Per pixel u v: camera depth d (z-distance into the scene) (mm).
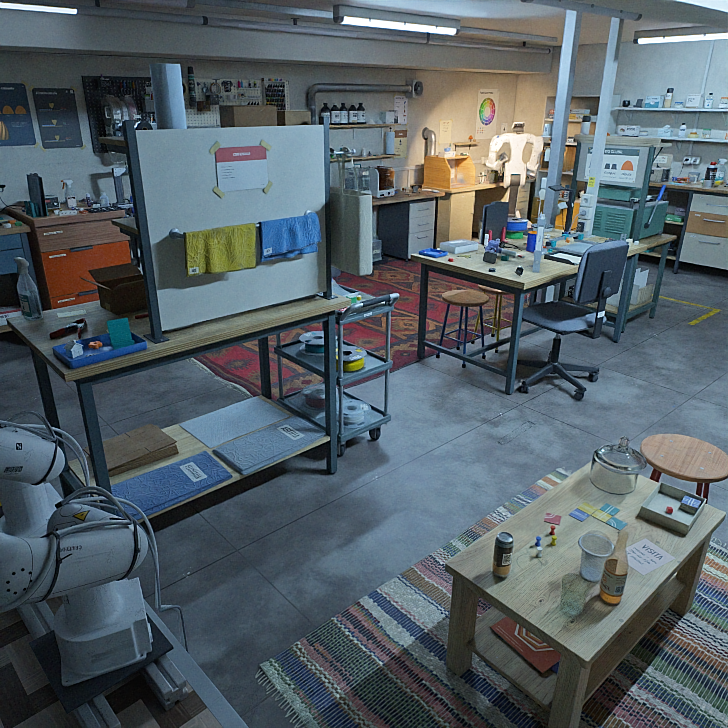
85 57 4625
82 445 3257
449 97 7290
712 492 2896
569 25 4405
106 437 3335
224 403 3711
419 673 1971
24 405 3674
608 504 2096
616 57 4149
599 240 4507
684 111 6634
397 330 4870
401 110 6848
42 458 1086
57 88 4560
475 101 7609
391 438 3340
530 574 1790
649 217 4741
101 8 4035
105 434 3364
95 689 972
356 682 1941
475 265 3817
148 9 4369
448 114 7364
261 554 2489
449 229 7033
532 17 4866
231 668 1992
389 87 6521
